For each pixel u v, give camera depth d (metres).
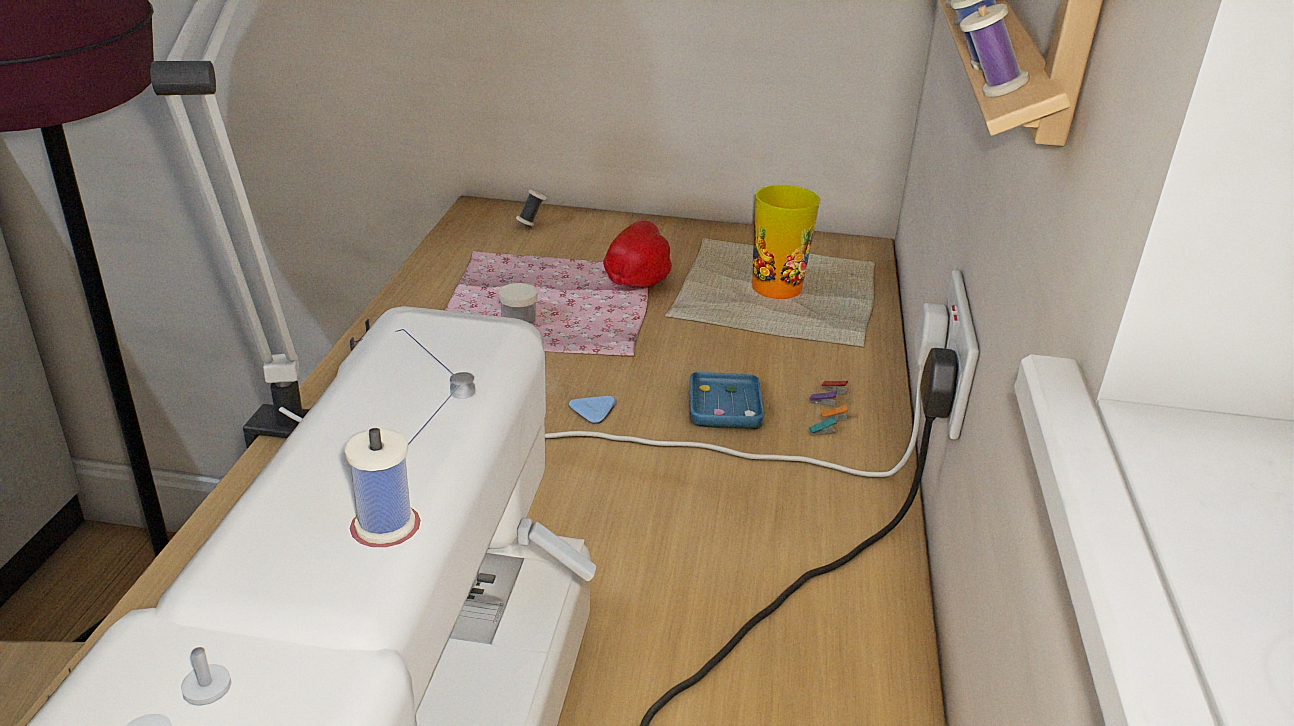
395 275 1.332
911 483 0.997
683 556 0.896
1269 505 0.436
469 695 0.649
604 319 1.251
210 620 0.429
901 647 0.815
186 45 0.735
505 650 0.682
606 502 0.955
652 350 1.194
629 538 0.913
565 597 0.726
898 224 1.471
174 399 1.870
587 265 1.375
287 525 0.474
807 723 0.749
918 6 1.332
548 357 1.172
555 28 1.422
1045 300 0.622
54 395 1.912
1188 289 0.470
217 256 1.699
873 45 1.366
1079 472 0.451
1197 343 0.482
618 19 1.402
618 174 1.515
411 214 1.603
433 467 0.515
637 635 0.815
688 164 1.490
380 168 1.571
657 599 0.850
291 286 1.706
